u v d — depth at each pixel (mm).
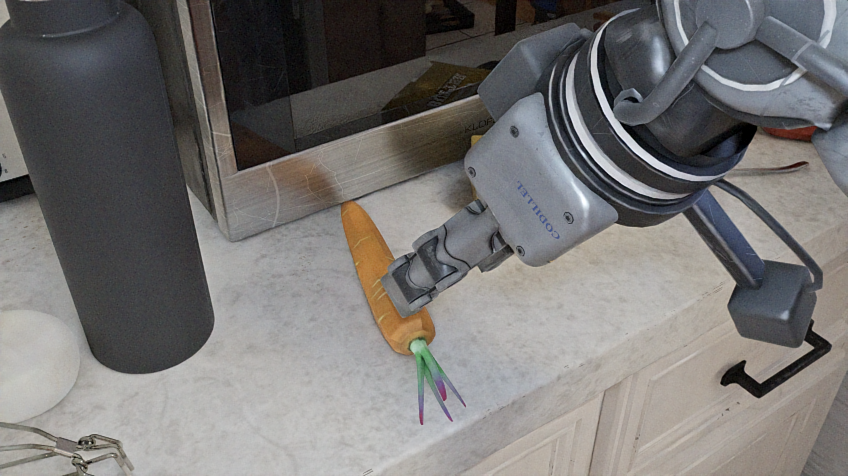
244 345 463
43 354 416
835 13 174
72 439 407
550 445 547
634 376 553
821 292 691
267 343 464
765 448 825
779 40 177
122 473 390
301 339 467
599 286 503
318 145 522
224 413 421
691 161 243
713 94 211
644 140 241
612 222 266
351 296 498
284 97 488
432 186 598
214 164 486
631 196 259
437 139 577
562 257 527
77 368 431
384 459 397
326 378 442
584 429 546
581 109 251
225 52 452
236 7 442
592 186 257
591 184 257
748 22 178
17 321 438
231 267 522
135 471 391
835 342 756
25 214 574
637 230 551
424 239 337
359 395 431
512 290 501
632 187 256
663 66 223
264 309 488
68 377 421
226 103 470
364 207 577
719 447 723
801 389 778
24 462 383
